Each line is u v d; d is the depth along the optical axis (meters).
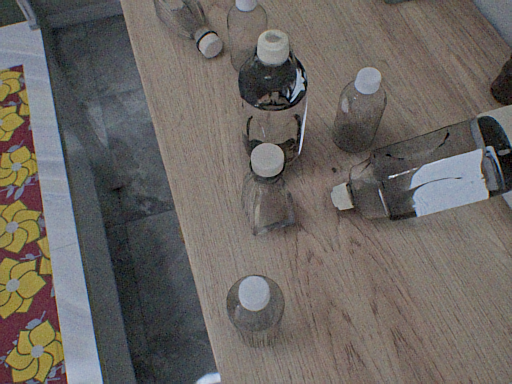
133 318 1.446
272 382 0.529
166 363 1.378
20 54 1.024
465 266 0.591
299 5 0.842
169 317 1.444
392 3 0.833
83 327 0.725
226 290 0.583
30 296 0.751
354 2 0.842
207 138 0.701
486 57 0.767
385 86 0.742
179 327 1.428
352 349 0.545
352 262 0.597
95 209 1.373
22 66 1.004
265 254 0.605
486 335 0.549
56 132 0.915
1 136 0.912
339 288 0.581
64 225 0.814
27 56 1.020
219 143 0.696
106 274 1.272
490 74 0.749
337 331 0.555
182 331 1.422
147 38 0.809
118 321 1.208
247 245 0.612
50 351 0.707
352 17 0.822
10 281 0.764
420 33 0.798
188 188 0.658
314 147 0.688
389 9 0.830
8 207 0.833
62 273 0.770
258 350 0.547
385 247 0.606
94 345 0.711
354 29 0.808
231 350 0.547
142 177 1.700
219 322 0.564
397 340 0.549
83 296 0.750
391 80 0.748
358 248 0.607
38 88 0.973
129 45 2.038
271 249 0.609
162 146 0.695
